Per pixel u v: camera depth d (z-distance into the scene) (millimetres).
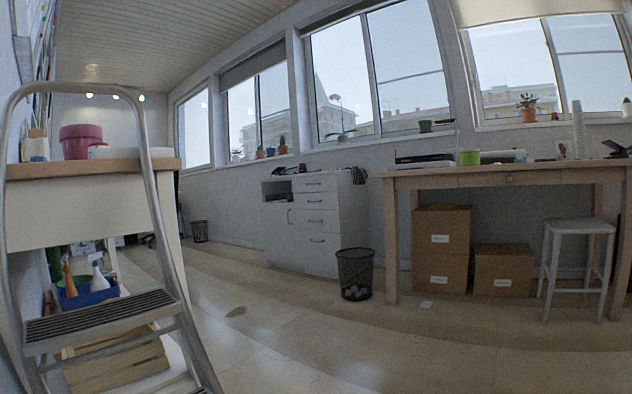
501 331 912
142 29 2279
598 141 1005
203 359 471
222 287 1830
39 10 606
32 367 228
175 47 2856
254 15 2492
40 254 926
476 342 891
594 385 411
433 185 1231
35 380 220
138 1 1806
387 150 1948
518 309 1040
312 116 2523
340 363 927
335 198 1779
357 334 1132
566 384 484
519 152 1061
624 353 442
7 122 280
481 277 1282
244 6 2298
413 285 1534
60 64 2311
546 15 1123
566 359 589
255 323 1297
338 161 2229
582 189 1105
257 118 3088
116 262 1280
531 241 1342
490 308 1129
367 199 2091
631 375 340
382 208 2016
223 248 3100
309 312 1401
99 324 335
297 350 1040
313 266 1950
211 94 3389
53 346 258
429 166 1357
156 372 582
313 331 1195
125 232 510
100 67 2779
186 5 2084
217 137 3445
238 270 2229
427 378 757
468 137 1566
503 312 1056
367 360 926
